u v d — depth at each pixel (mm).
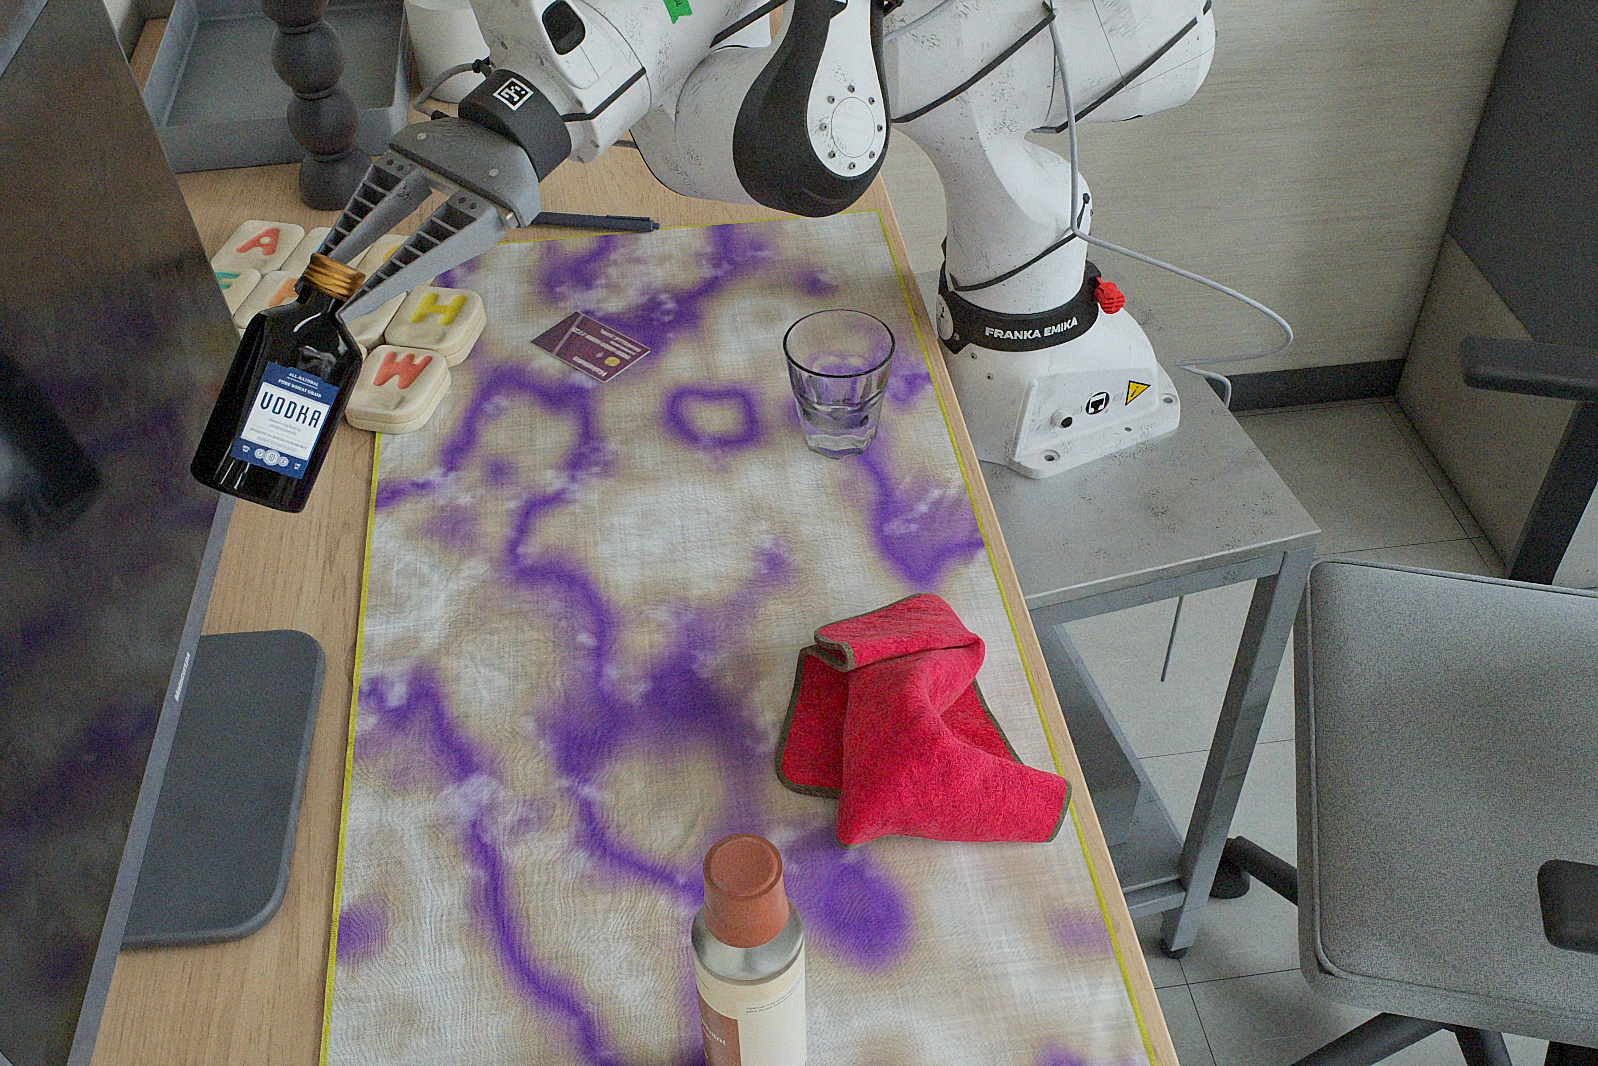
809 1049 800
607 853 889
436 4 1476
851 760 885
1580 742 1276
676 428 1163
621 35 883
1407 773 1261
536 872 881
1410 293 2210
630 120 911
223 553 1077
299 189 1424
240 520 1101
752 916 644
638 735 952
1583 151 1802
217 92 1556
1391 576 1429
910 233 2027
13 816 663
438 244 842
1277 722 1891
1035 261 1162
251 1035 812
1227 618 2017
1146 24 1053
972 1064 792
